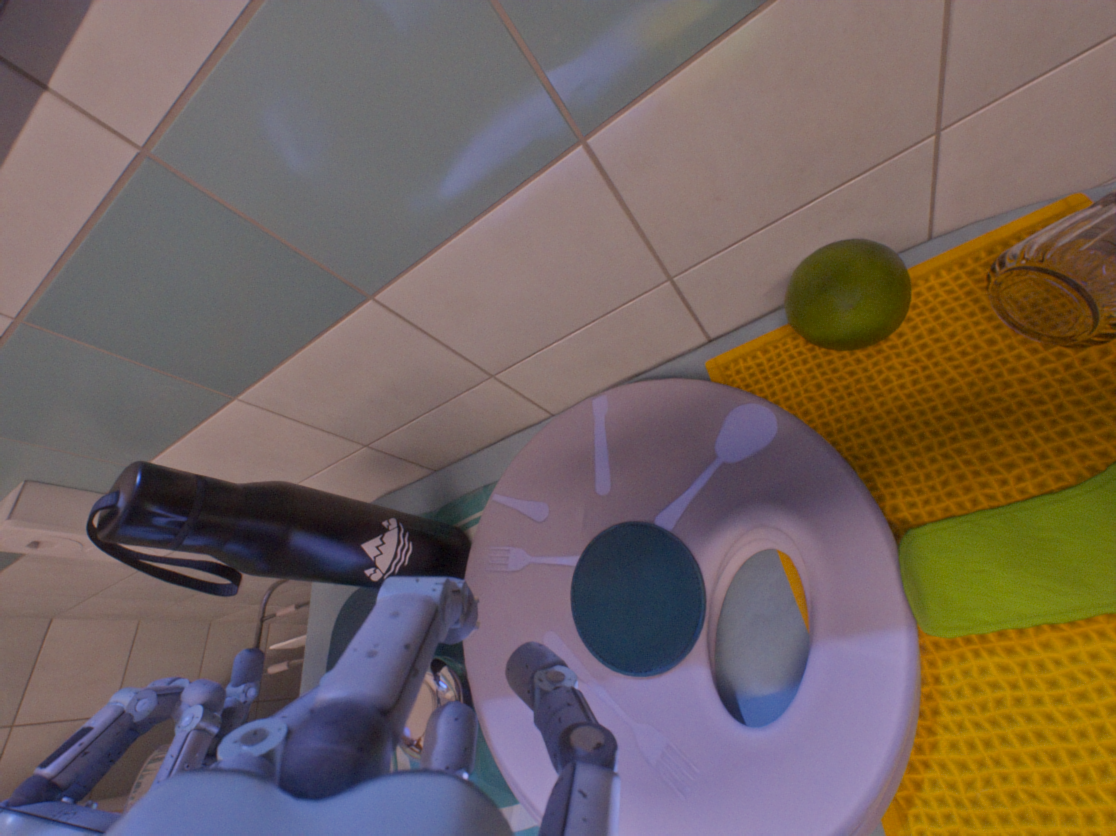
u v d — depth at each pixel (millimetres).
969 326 297
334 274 355
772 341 365
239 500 303
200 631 1190
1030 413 266
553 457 409
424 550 406
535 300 407
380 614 101
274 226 314
